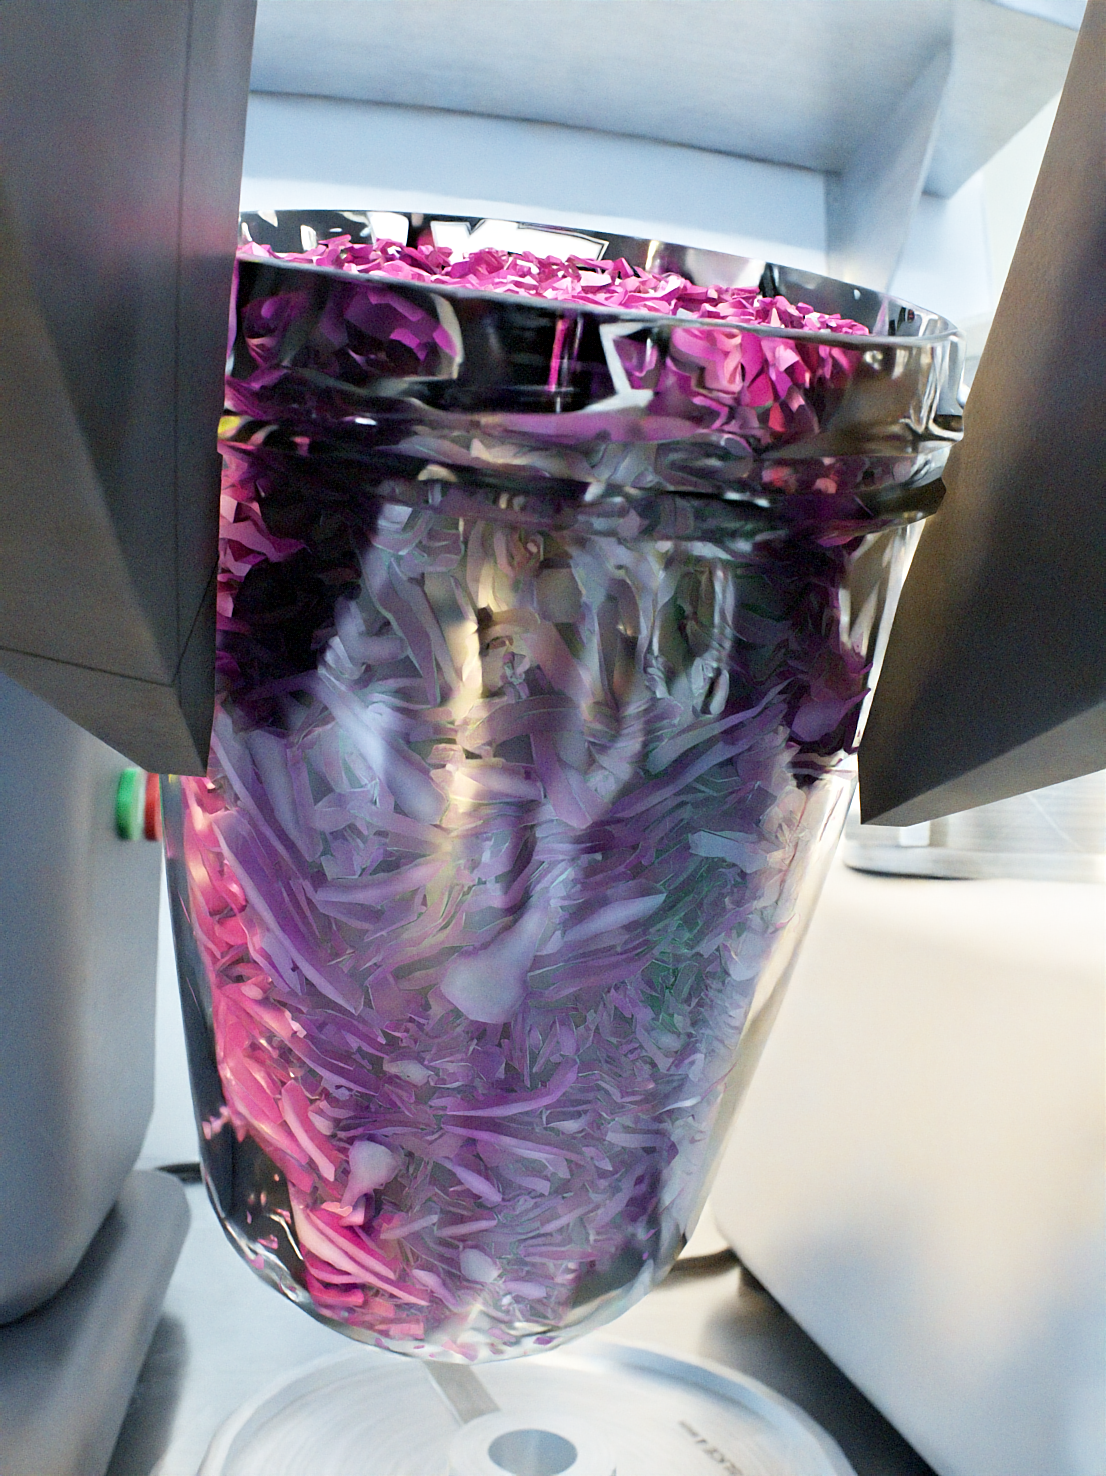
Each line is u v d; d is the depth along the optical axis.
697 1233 0.491
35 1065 0.248
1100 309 0.068
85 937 0.271
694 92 0.626
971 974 0.270
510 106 0.652
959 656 0.085
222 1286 0.402
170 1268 0.347
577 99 0.641
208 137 0.057
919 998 0.295
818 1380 0.345
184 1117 0.587
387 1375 0.333
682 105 0.641
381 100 0.648
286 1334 0.366
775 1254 0.373
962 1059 0.269
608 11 0.555
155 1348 0.343
